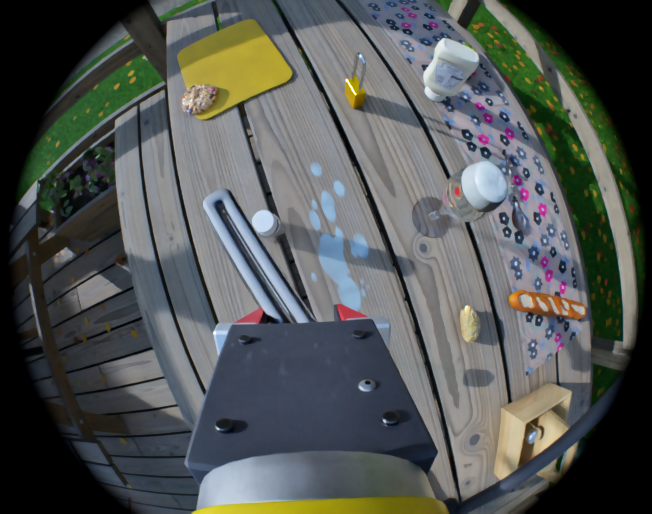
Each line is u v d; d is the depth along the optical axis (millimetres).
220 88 457
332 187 452
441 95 447
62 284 1150
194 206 447
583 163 1259
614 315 1204
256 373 104
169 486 1093
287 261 447
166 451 1112
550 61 581
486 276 457
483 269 461
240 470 53
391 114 462
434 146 474
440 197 455
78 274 1157
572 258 456
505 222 455
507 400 437
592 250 1223
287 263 446
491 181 256
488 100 471
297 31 473
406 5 487
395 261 466
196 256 757
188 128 455
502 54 1293
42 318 778
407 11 484
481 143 462
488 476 424
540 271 451
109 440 1098
